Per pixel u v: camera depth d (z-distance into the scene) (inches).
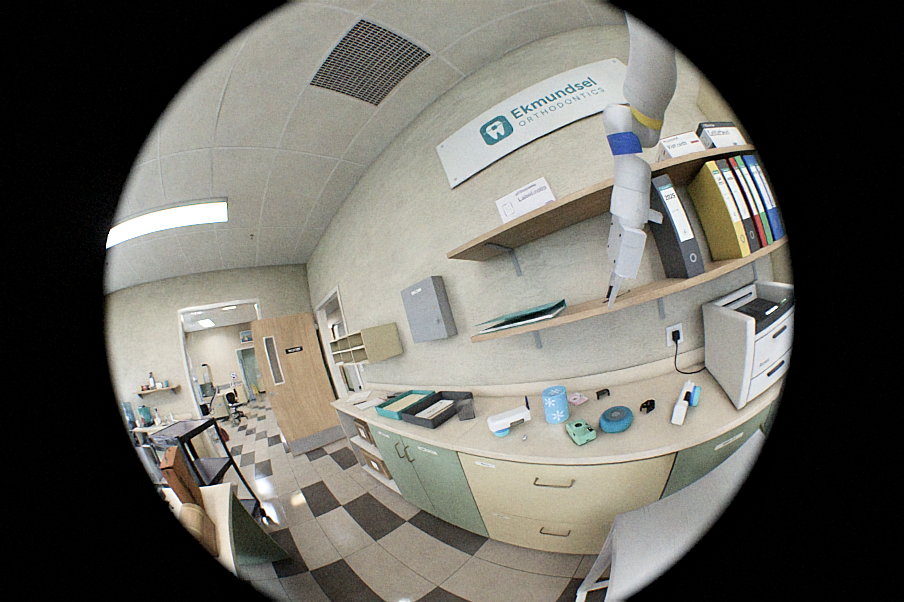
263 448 85.33
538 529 20.08
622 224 10.53
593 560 11.08
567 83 22.38
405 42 21.26
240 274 90.11
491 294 43.39
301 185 61.26
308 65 18.24
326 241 97.53
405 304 54.89
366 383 83.43
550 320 25.62
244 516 14.18
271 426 129.01
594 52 13.86
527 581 12.55
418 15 12.97
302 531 27.91
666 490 8.40
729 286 12.49
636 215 9.32
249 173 41.03
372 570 18.95
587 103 21.97
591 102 21.35
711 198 9.62
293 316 105.67
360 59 23.16
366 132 50.37
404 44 21.86
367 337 56.53
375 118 45.85
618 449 14.75
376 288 69.64
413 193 53.97
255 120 24.78
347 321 88.17
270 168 45.02
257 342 86.08
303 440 87.96
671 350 21.80
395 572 19.27
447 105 42.42
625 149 7.40
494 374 45.00
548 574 12.66
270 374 87.22
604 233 28.05
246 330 271.85
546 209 23.88
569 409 28.19
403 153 54.97
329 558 19.83
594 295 30.68
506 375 43.14
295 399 93.59
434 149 47.47
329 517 38.36
